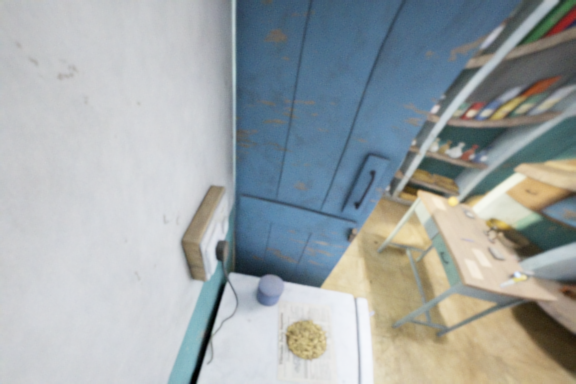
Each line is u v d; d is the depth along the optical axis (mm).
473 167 1783
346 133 449
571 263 1333
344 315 728
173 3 167
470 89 1389
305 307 746
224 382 618
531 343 1416
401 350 1464
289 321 718
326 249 806
